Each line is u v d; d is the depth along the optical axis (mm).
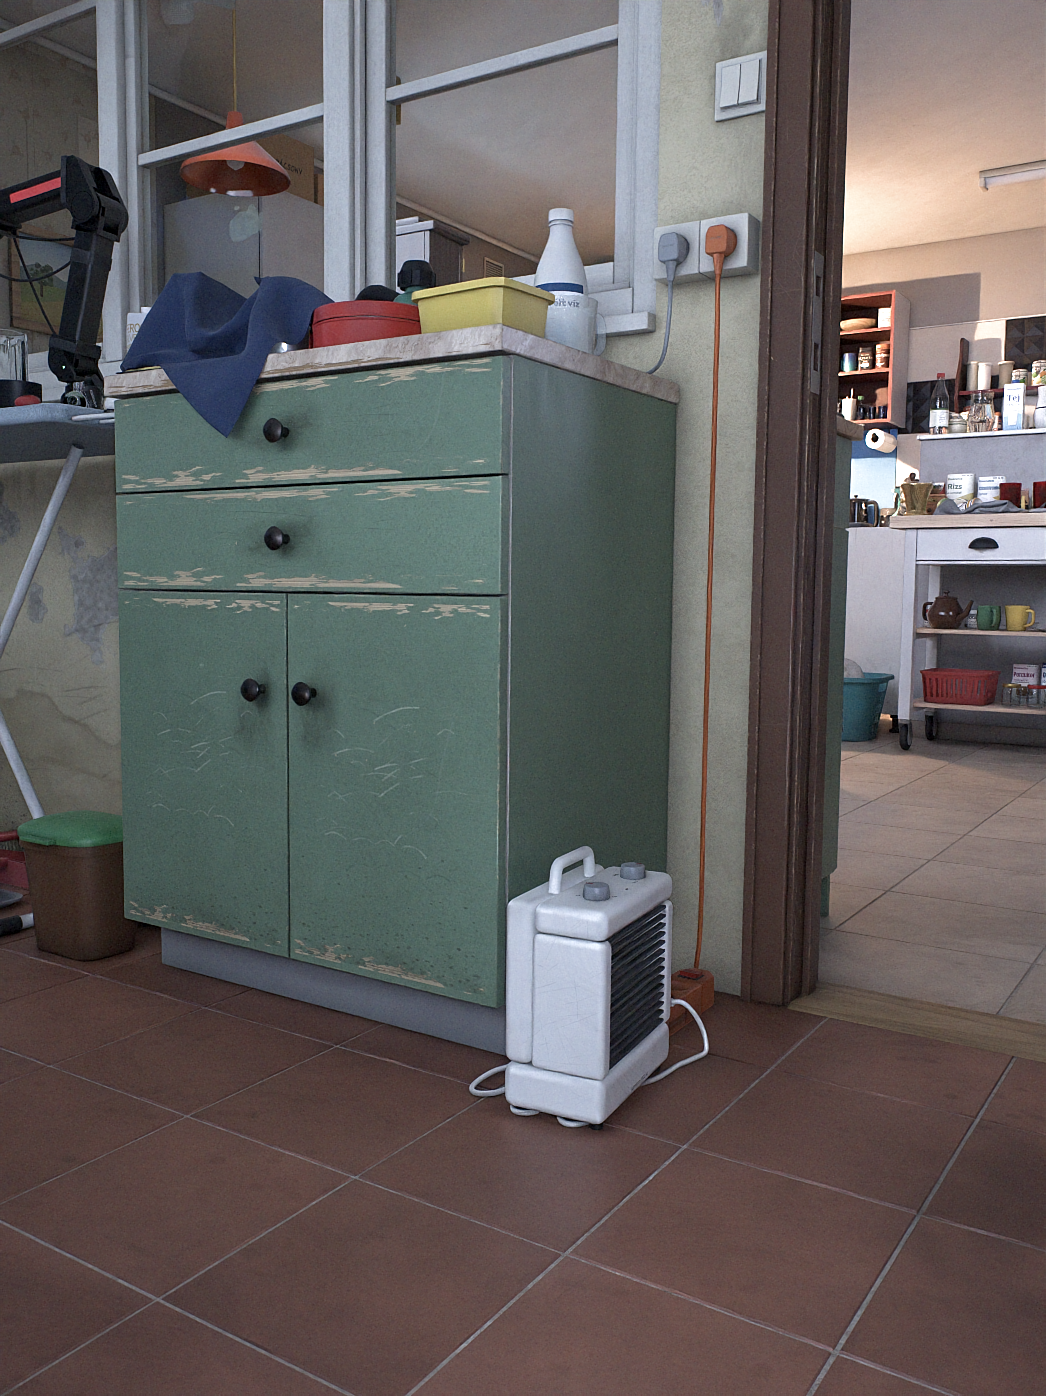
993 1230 1120
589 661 1571
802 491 1653
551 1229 1113
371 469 1481
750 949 1726
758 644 1686
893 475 7014
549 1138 1297
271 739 1608
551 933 1316
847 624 5102
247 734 1632
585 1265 1055
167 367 1651
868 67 4546
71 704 2568
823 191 1639
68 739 2583
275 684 1597
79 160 2060
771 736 1691
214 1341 943
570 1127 1324
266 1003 1705
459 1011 1554
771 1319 980
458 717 1434
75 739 2569
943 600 4486
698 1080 1454
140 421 1706
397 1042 1565
